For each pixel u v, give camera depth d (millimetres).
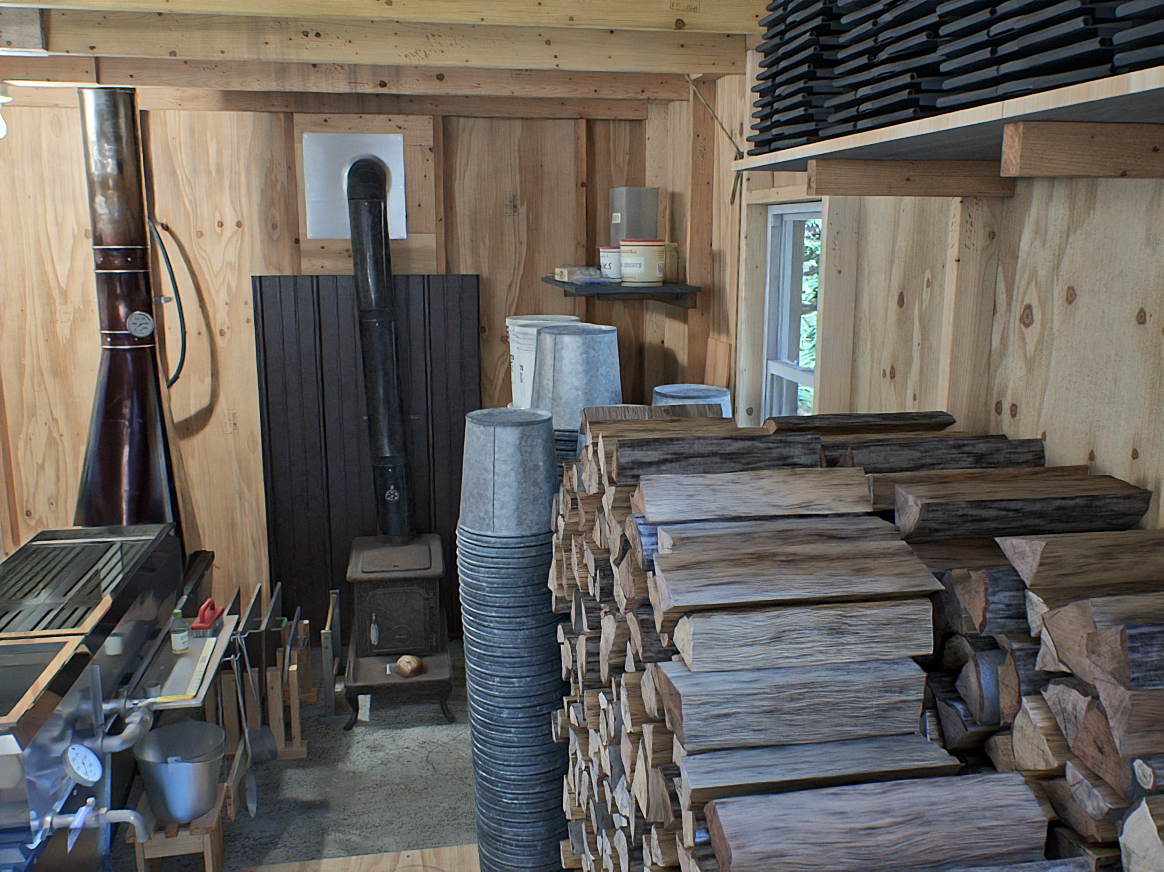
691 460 1526
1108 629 999
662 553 1364
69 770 2129
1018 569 1213
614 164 4435
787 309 3169
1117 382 1630
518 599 2649
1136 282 1580
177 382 4293
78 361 4208
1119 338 1622
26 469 4255
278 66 3417
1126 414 1612
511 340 4148
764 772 1176
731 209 3521
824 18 1734
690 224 3727
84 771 2166
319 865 2936
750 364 3214
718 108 3628
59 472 4280
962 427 2002
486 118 4304
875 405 2480
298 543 4398
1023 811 1081
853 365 2595
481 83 3541
